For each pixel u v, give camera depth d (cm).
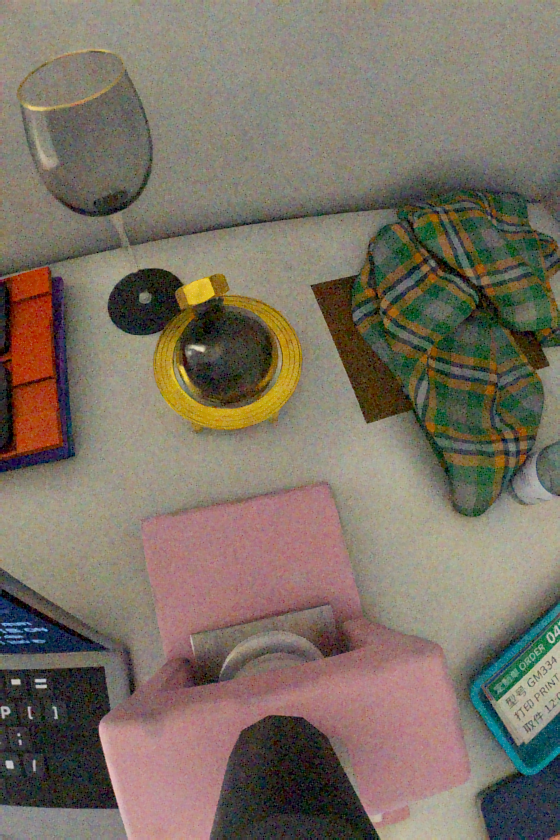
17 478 34.6
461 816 27.4
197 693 17.0
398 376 39.0
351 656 18.2
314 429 37.4
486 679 29.1
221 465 36.0
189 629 29.3
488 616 33.0
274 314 34.0
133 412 37.0
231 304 34.1
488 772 28.7
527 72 31.1
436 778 14.5
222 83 29.1
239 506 32.3
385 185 43.0
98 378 37.9
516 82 32.1
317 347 39.8
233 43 26.1
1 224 35.5
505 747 27.3
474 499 33.3
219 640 28.4
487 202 43.1
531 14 25.6
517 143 39.4
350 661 17.3
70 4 20.5
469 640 32.3
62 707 27.6
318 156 37.9
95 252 42.8
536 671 30.9
